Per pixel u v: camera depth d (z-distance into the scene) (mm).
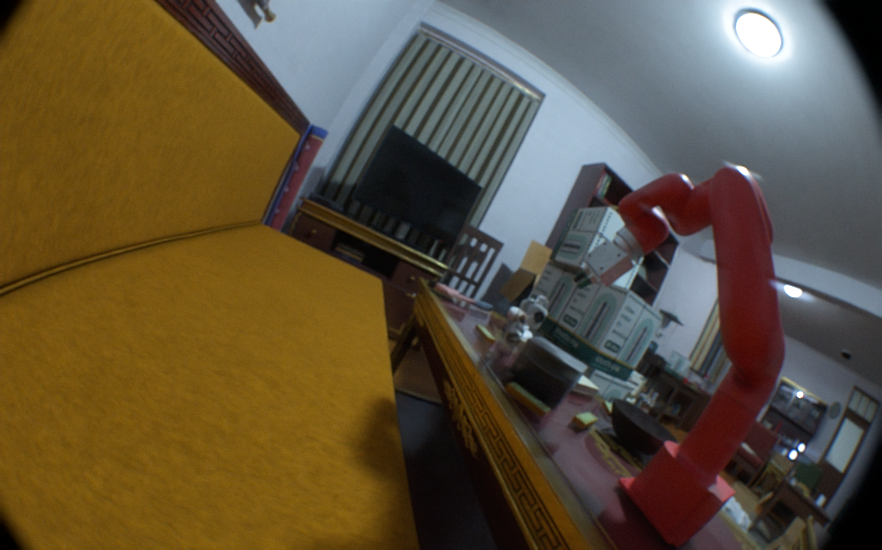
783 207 1288
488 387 443
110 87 213
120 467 141
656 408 3043
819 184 693
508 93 2299
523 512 269
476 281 2614
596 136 2470
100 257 359
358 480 327
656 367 3315
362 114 2189
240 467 250
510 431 348
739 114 1080
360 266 1895
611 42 1437
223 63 494
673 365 3049
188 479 192
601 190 2298
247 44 515
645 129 2140
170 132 433
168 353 330
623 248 504
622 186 2345
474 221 2523
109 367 227
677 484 196
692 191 367
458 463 909
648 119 1979
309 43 944
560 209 2584
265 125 866
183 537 130
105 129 251
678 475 202
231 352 429
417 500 672
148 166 415
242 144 785
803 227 1147
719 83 1022
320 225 1773
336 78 1514
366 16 1246
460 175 2071
